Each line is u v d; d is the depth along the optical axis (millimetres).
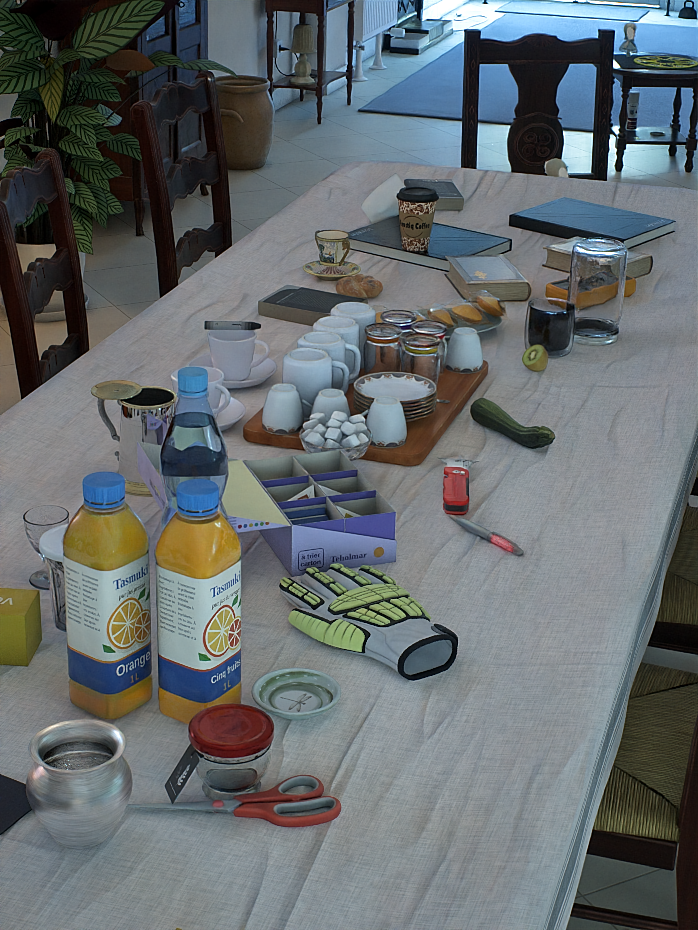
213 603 1704
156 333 2869
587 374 2784
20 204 3159
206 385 1816
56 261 3339
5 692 1818
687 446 2440
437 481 2366
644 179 7270
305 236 3478
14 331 3051
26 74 4917
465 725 1774
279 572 2096
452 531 2217
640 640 2401
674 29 11114
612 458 2437
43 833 1587
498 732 1754
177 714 1766
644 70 7183
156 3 5010
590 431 2547
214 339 2662
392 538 2117
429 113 8395
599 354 2877
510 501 2309
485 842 1569
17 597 1880
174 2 5111
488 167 7402
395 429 2410
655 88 9191
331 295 3041
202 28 6520
